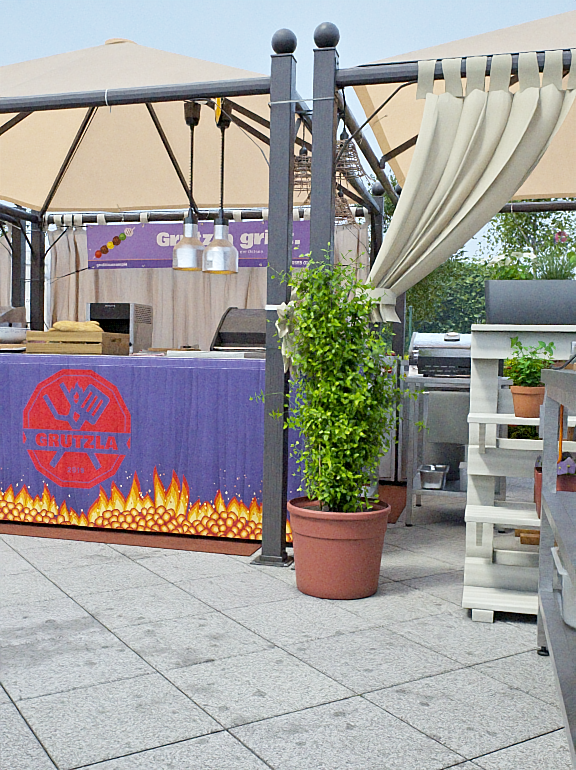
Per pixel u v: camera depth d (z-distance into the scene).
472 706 2.080
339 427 2.947
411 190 3.195
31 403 4.072
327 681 2.222
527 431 6.674
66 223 7.030
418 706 2.074
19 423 4.091
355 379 2.947
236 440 3.809
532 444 3.031
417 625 2.707
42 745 1.846
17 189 6.409
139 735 1.884
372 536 2.974
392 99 3.974
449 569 3.445
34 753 1.789
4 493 4.124
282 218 3.422
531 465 2.917
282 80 3.403
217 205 6.622
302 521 2.993
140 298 6.958
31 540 3.817
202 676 2.238
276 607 2.871
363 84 3.325
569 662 1.860
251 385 3.787
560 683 1.736
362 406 2.953
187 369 3.863
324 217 3.347
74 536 3.894
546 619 2.168
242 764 1.763
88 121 5.913
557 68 3.108
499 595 2.860
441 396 4.182
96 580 3.165
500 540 4.024
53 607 2.818
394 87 3.846
